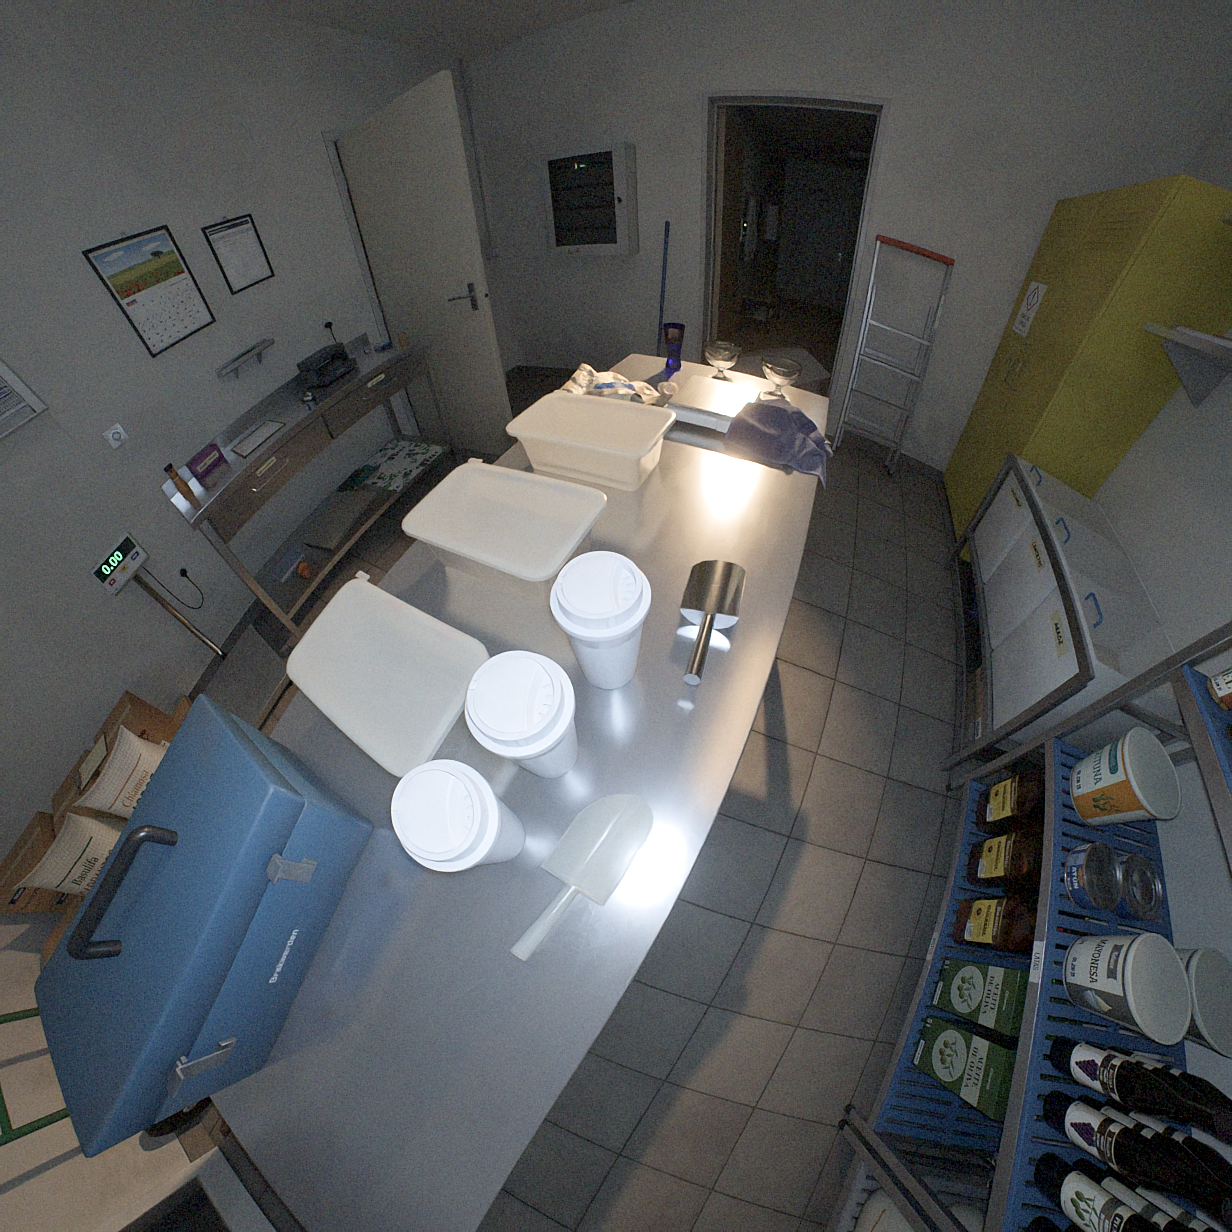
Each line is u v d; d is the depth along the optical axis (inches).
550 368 114.51
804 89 30.48
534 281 90.36
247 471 40.43
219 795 9.21
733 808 46.15
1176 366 16.87
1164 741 18.39
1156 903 11.77
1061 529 31.31
